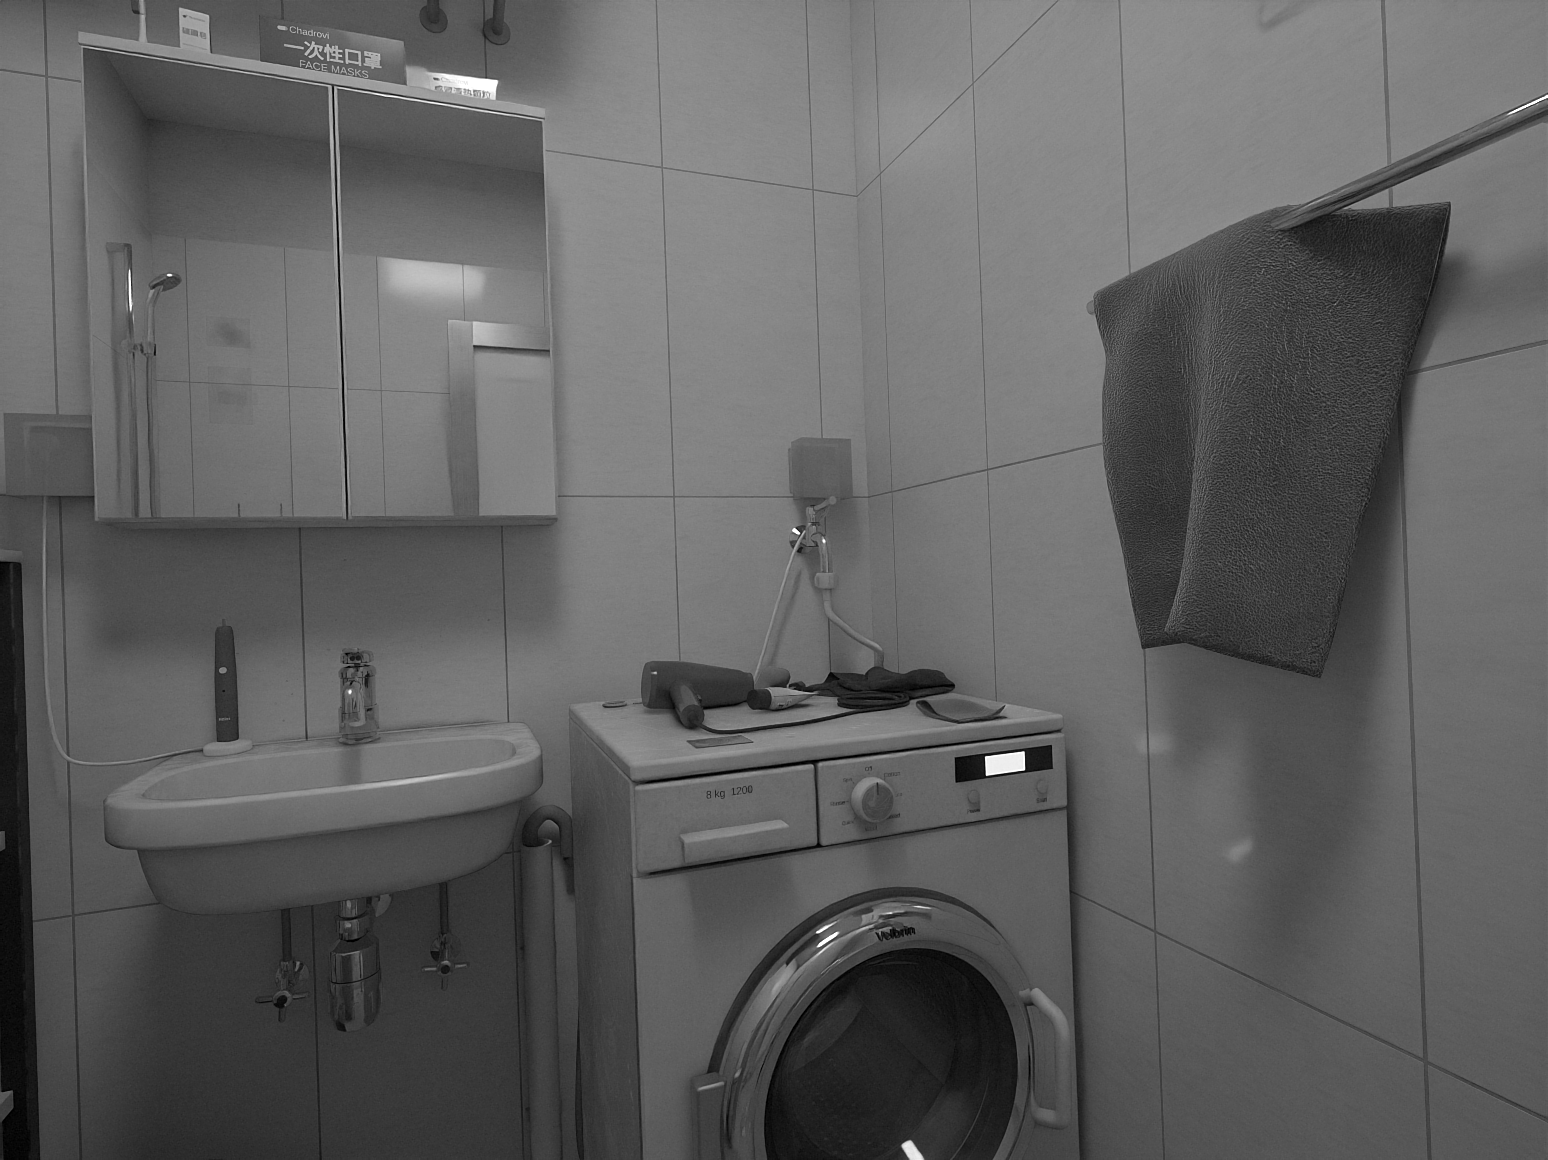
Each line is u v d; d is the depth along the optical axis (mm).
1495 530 668
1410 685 731
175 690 1239
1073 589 1123
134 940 1216
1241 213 870
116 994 1207
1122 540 910
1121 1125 1072
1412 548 726
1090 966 1115
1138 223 998
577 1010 1440
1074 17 1087
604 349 1478
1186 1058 972
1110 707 1066
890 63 1527
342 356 1319
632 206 1501
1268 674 858
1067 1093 989
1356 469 730
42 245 1192
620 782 956
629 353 1494
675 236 1528
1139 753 1023
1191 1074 966
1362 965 778
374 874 997
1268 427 753
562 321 1452
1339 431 736
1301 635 739
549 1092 1365
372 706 1263
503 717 1405
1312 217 734
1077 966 1139
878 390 1608
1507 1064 672
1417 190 713
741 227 1575
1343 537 733
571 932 1439
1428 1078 728
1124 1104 1066
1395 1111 754
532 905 1362
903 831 1015
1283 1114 858
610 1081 1090
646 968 902
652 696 1222
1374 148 745
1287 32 817
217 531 1262
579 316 1463
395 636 1348
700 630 1532
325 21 1328
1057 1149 1093
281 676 1289
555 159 1453
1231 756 902
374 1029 1327
